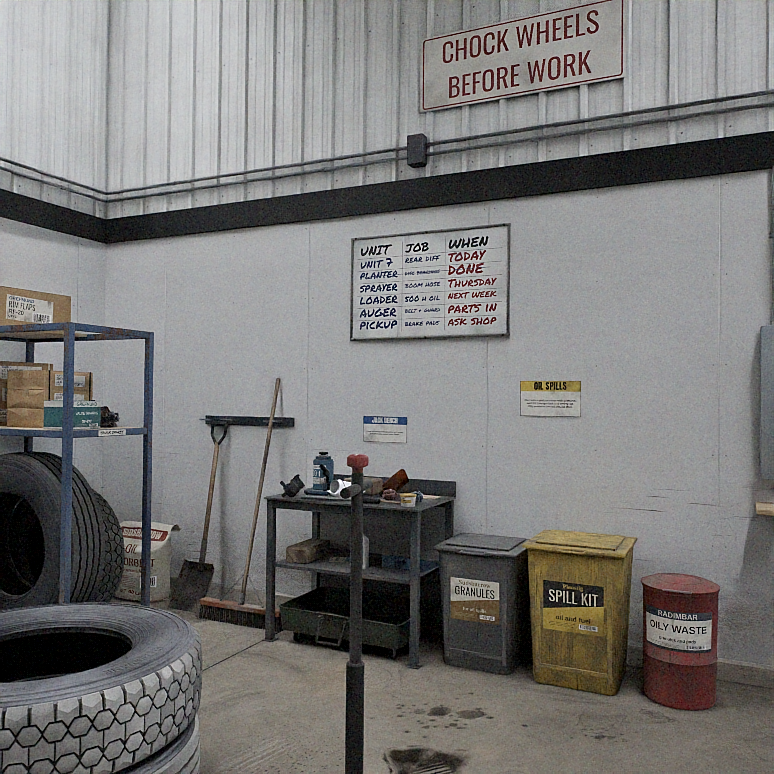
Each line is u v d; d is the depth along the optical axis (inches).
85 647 115.12
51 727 78.08
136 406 211.60
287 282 189.68
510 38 163.80
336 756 110.77
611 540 142.58
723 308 144.76
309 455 185.84
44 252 198.66
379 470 177.14
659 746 115.09
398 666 148.32
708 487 145.36
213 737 116.52
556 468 158.54
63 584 151.03
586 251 156.59
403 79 176.22
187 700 92.62
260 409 192.66
